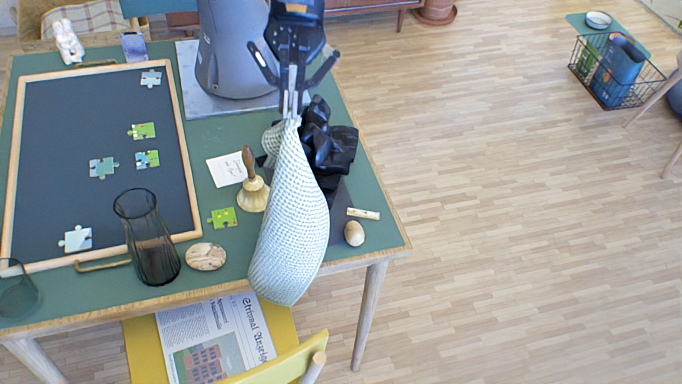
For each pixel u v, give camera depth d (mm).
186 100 1312
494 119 2463
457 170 2237
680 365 1730
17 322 929
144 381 1139
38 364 1075
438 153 2297
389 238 1095
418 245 1971
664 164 2337
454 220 2060
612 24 3055
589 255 1993
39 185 1120
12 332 918
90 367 1607
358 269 1886
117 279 995
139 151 1201
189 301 992
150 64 1393
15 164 1141
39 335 941
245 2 1166
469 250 1972
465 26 2955
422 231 2015
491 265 1935
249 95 1324
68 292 972
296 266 897
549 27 2998
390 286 1849
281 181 761
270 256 879
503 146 2349
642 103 2606
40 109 1268
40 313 942
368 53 2740
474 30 2935
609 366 1713
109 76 1362
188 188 1129
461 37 2884
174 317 1232
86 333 1674
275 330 1231
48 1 2516
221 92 1319
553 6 3149
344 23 2903
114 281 992
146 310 974
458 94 2567
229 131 1271
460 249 1972
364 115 2429
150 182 1144
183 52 1436
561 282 1908
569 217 2107
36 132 1218
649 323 1823
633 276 1944
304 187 777
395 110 2464
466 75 2668
